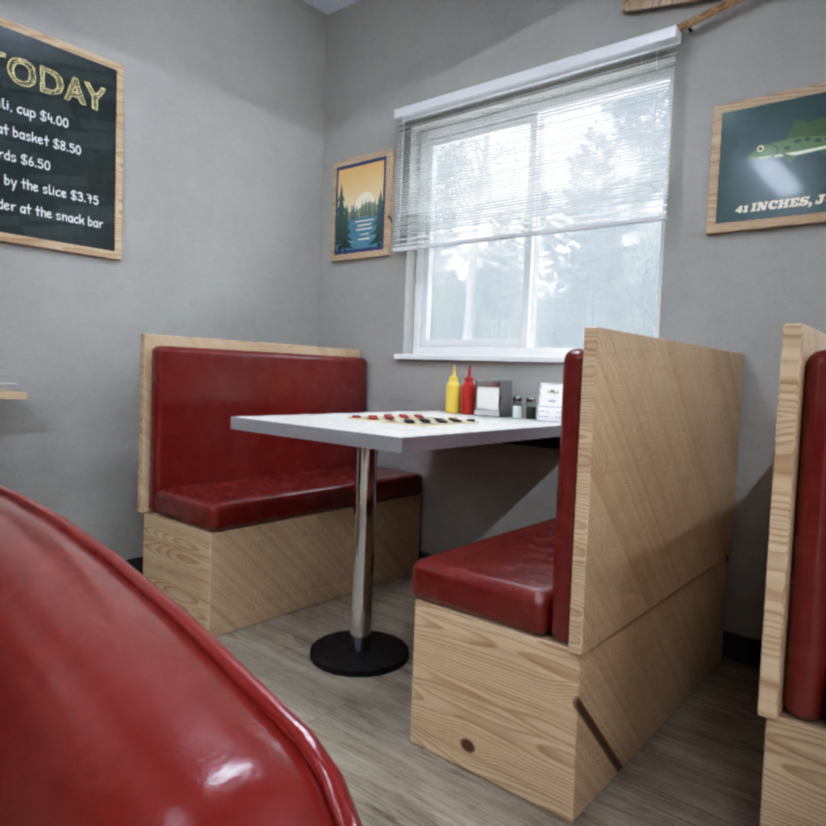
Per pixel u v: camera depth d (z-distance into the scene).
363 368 3.199
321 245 3.462
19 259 2.377
